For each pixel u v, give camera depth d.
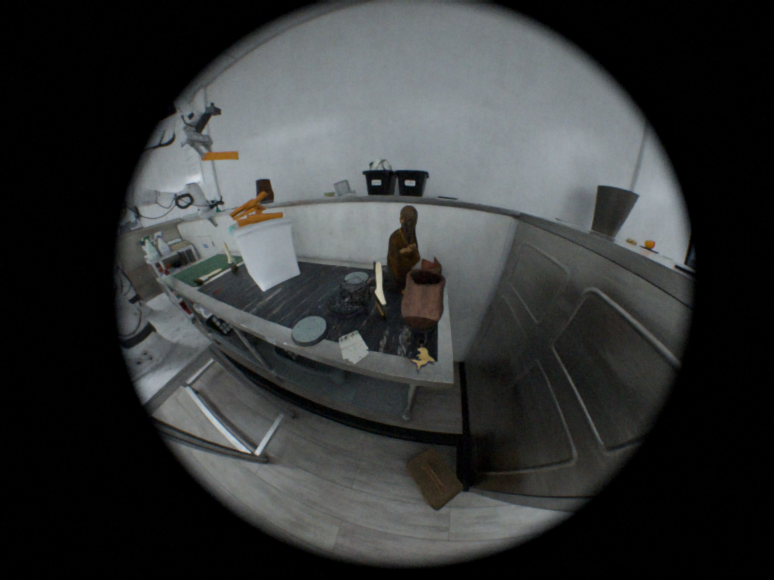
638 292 0.149
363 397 0.826
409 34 0.450
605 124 0.457
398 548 0.291
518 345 0.528
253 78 0.588
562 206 0.812
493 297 0.879
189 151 0.904
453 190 0.933
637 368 0.125
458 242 0.761
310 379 0.878
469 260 0.796
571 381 0.258
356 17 0.388
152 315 0.407
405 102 0.695
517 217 0.638
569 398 0.246
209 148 0.331
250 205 0.591
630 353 0.145
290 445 0.683
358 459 0.694
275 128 0.823
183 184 1.148
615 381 0.157
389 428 0.790
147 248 0.690
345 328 0.476
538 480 0.210
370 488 0.554
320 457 0.665
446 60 0.521
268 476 0.484
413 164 0.891
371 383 0.911
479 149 0.775
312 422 0.851
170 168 1.028
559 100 0.492
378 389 0.879
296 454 0.645
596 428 0.154
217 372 0.953
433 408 0.911
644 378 0.108
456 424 0.810
